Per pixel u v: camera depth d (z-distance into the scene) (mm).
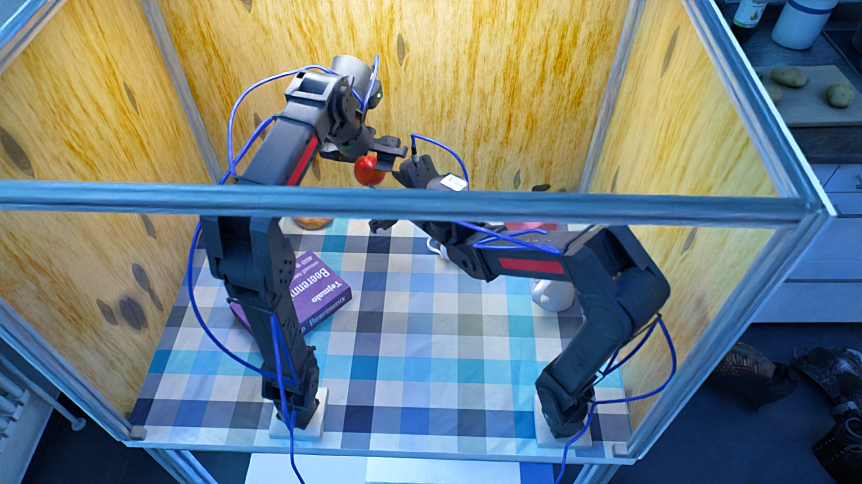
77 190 507
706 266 700
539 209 486
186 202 496
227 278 698
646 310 634
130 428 940
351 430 957
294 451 955
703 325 704
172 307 1118
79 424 1866
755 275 554
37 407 1787
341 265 1182
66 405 1918
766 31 1727
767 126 559
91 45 844
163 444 952
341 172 1285
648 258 654
